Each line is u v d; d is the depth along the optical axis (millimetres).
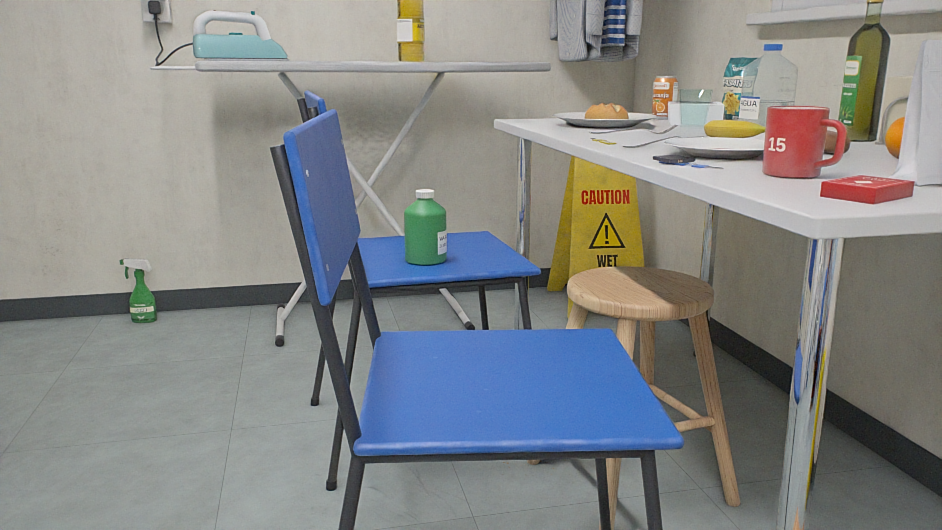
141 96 2626
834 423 1964
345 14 2703
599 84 2970
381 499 1624
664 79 2102
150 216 2729
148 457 1795
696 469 1748
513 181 2991
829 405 1978
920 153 1024
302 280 2905
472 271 1662
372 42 2746
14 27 2496
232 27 2634
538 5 2843
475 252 1824
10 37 2500
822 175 1128
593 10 2357
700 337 1544
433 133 2875
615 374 1124
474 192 2968
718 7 2391
